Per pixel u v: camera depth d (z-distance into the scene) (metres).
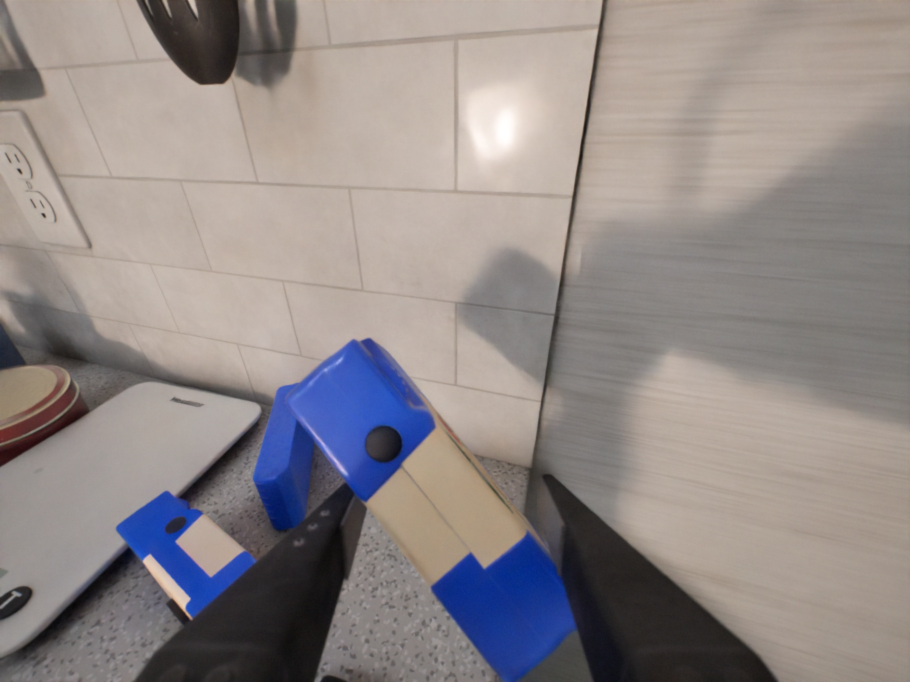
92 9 0.247
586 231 0.229
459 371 0.300
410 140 0.225
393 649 0.217
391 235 0.260
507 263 0.244
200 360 0.404
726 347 0.236
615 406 0.282
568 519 0.110
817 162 0.181
